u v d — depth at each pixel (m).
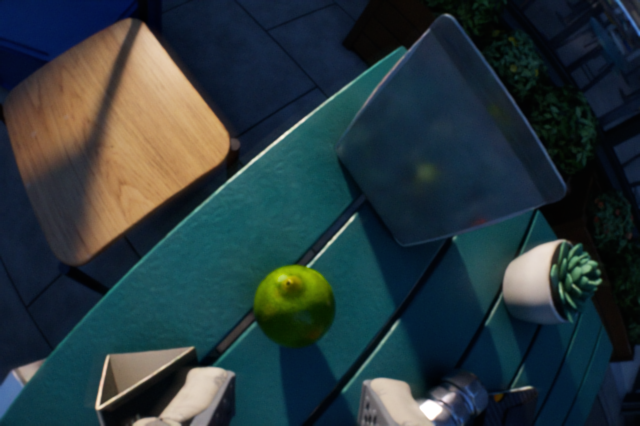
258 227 0.251
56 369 0.167
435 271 0.294
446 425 0.205
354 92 0.317
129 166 0.474
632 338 0.954
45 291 0.709
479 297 0.304
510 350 0.302
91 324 0.189
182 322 0.214
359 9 1.401
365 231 0.280
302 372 0.232
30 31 0.567
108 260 0.808
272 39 1.187
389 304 0.270
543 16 2.364
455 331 0.284
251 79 1.110
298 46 1.217
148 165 0.486
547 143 0.919
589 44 2.599
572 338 0.349
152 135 0.500
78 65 0.477
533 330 0.321
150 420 0.053
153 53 0.535
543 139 0.966
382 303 0.268
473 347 0.288
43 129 0.430
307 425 0.225
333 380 0.237
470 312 0.295
